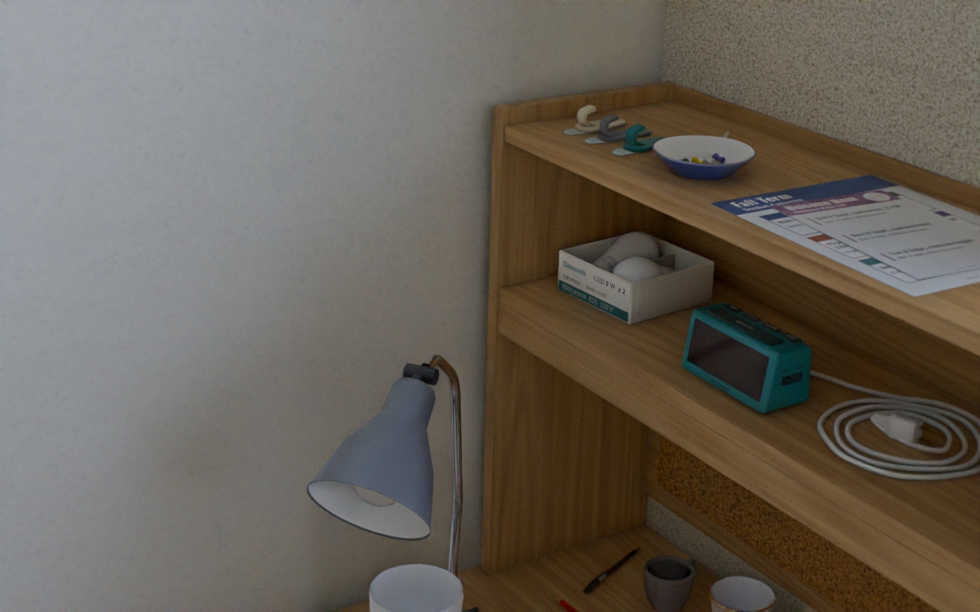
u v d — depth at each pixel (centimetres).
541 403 194.9
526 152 180.6
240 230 167.7
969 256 139.7
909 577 135.1
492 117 181.1
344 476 149.5
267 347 174.5
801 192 156.5
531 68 181.8
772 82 176.3
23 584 167.4
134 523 172.6
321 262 174.7
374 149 173.7
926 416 154.9
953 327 125.6
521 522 199.8
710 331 159.8
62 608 171.1
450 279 185.5
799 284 176.8
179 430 171.8
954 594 130.9
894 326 165.4
